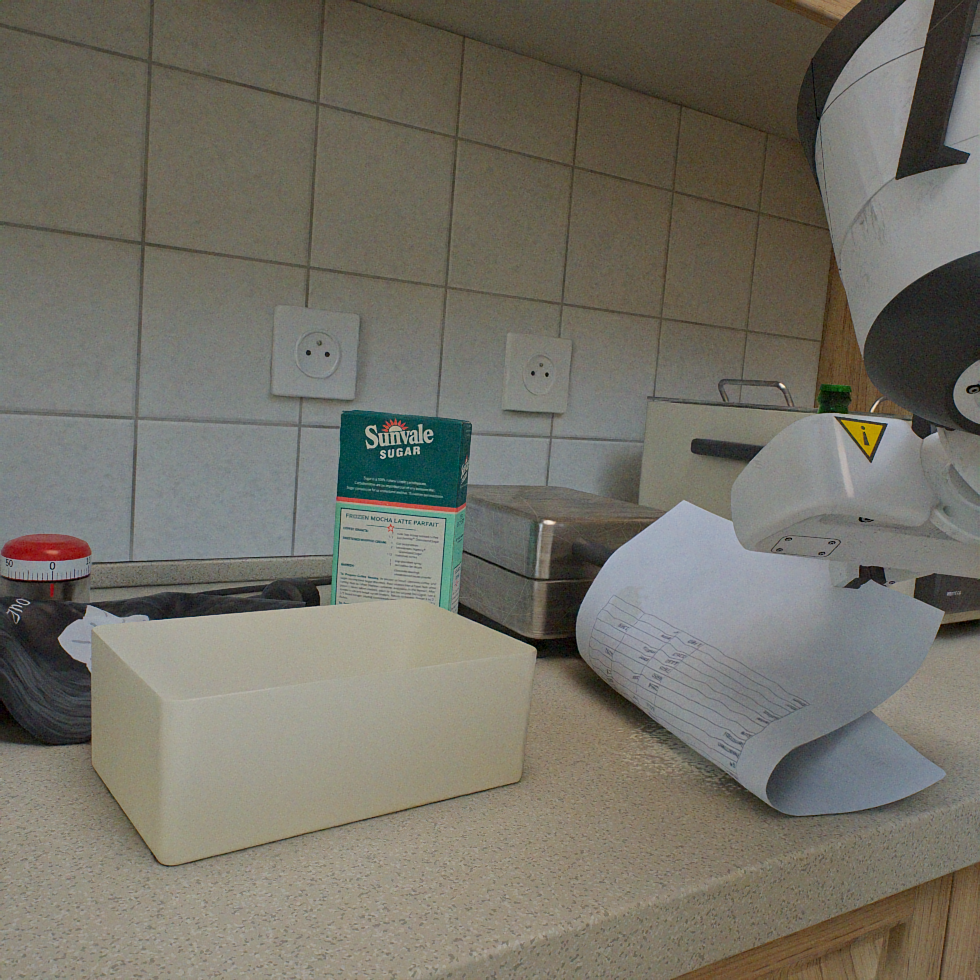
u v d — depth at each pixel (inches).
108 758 16.85
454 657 20.94
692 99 42.41
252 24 32.44
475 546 30.02
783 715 19.28
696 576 24.19
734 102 42.37
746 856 16.46
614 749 20.99
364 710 16.24
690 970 15.48
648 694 21.92
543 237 40.10
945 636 34.75
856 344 48.89
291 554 35.72
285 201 33.86
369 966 12.54
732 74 38.83
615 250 42.30
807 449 17.40
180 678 18.95
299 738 15.55
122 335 31.45
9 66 28.70
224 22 31.93
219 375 33.38
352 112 34.79
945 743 23.09
